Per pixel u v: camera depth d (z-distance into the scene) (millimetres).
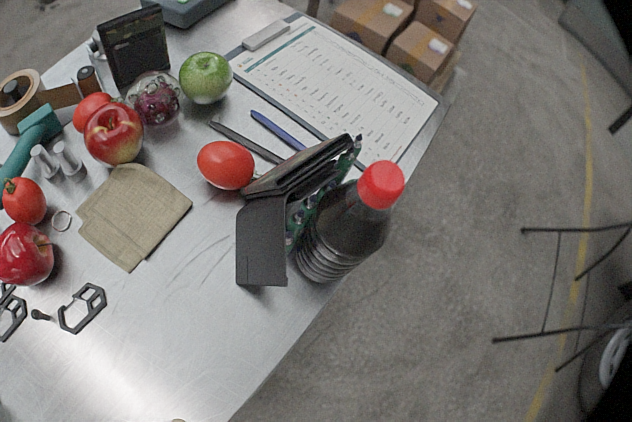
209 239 410
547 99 1919
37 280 332
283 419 1037
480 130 1666
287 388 1088
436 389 1093
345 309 1223
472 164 1556
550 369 1105
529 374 1103
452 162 1547
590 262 1365
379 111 509
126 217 408
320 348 1157
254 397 1067
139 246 393
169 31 566
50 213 406
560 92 2005
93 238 395
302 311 381
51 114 421
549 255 1368
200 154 396
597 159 1741
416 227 1384
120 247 393
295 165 318
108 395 320
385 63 562
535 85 1966
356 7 1353
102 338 348
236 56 538
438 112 529
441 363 1140
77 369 328
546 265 1343
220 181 399
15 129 439
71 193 421
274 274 316
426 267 1310
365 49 580
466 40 2054
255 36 546
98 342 345
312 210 339
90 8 1907
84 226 400
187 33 565
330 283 397
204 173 399
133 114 395
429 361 1144
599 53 2467
